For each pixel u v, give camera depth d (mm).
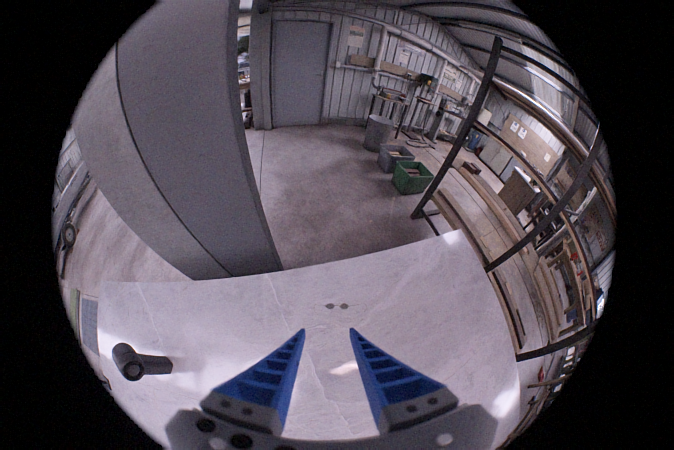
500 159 2983
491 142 3103
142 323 241
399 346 371
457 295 476
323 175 1944
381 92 2420
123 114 71
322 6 1063
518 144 2478
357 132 2948
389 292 474
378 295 466
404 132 3349
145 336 219
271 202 1591
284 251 1293
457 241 634
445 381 285
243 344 328
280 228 1421
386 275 509
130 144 114
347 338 381
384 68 2200
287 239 1364
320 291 456
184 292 368
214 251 411
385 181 2034
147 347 199
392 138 3034
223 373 259
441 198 1428
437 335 388
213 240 374
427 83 2231
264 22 1092
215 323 343
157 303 310
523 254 629
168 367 188
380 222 1601
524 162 581
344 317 417
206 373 242
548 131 1344
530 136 1986
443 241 624
